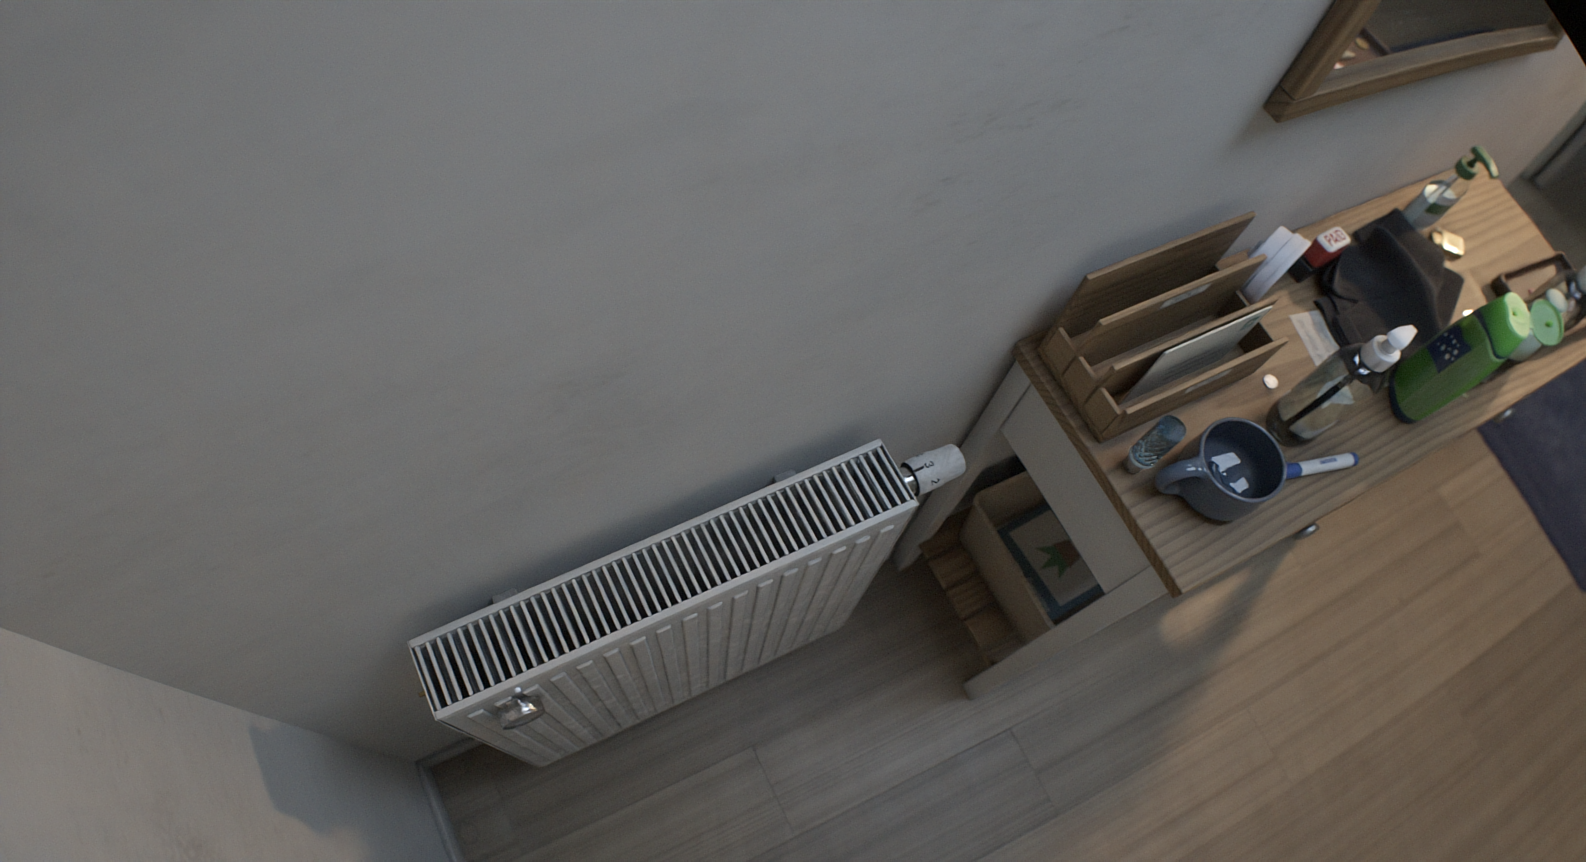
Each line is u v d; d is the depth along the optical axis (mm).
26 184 330
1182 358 914
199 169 369
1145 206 844
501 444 712
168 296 423
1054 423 1039
